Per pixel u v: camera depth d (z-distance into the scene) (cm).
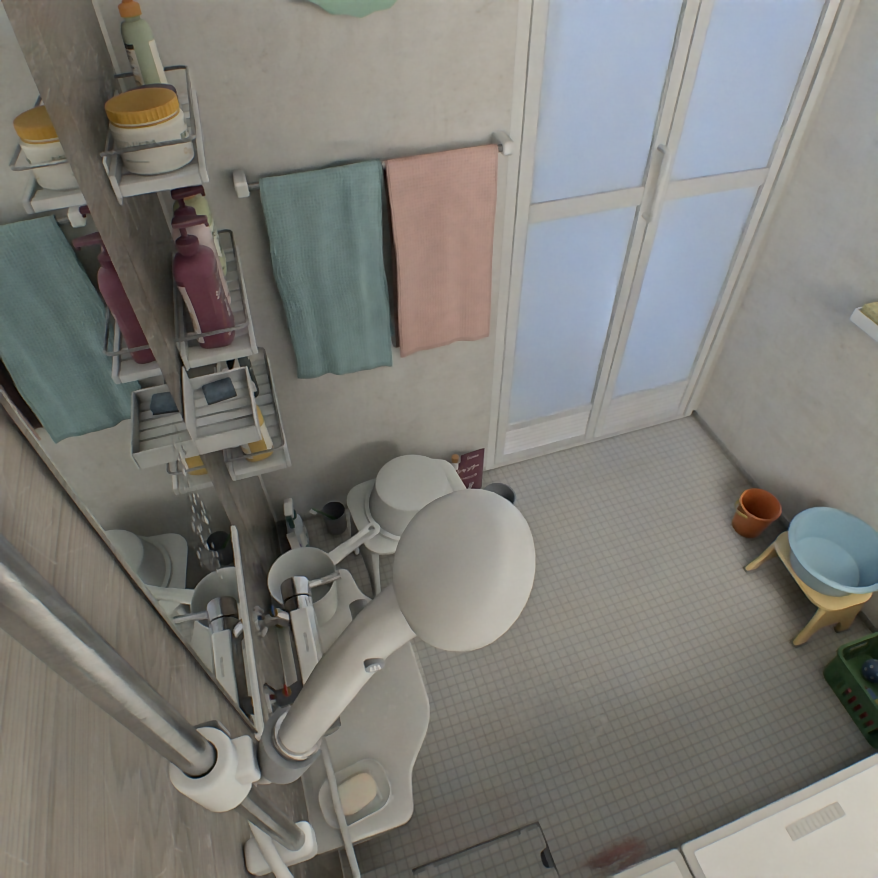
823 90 146.3
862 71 135.6
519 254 155.3
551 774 150.2
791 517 195.1
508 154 126.4
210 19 99.0
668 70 132.4
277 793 87.1
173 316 102.5
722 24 128.6
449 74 117.8
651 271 175.2
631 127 140.2
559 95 129.4
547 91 128.0
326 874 110.6
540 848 139.4
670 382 216.9
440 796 147.3
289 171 121.6
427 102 120.4
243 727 77.3
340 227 127.0
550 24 118.3
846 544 168.4
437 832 142.0
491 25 113.6
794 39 136.2
